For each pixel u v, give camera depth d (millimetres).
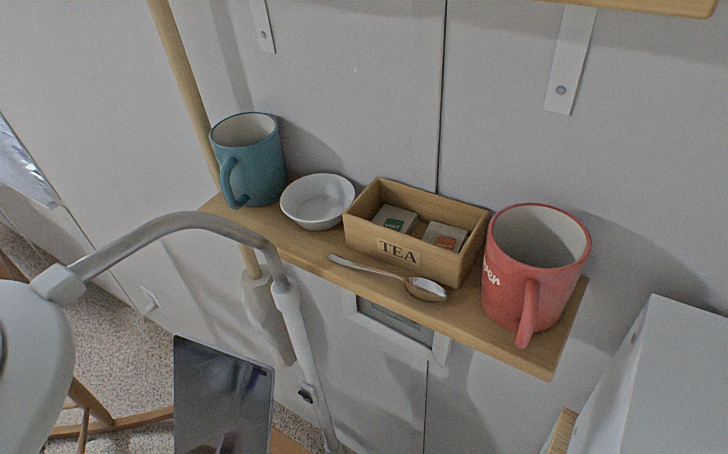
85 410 1288
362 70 452
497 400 709
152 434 1416
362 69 451
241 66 546
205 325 1362
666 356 349
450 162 464
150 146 814
